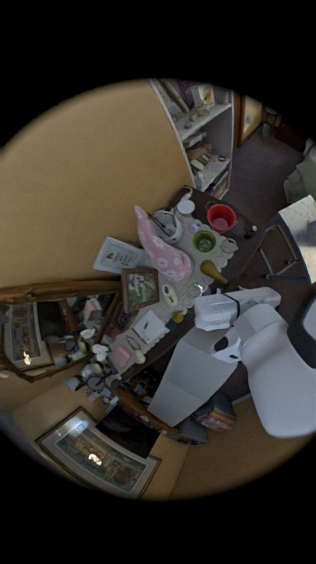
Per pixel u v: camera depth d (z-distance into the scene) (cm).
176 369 63.2
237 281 108.3
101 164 17.7
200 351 54.3
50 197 15.0
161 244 29.1
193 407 56.0
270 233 83.7
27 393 36.2
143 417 86.3
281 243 79.7
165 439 84.5
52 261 27.9
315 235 21.8
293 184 35.1
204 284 49.2
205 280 49.0
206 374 52.0
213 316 19.3
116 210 35.4
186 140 33.2
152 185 36.5
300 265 71.5
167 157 27.5
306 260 29.8
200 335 68.5
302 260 32.1
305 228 26.4
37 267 23.7
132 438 62.0
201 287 49.4
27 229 14.9
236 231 40.4
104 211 32.0
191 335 67.0
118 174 23.9
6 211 7.5
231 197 93.5
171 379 65.8
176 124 18.5
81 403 85.5
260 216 84.7
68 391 88.0
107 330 66.1
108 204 30.9
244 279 104.9
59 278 34.3
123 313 62.5
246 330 12.8
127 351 69.8
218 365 48.4
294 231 30.6
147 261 58.1
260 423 48.7
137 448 51.4
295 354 5.4
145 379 140.0
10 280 16.3
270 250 87.5
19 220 11.6
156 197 43.8
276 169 52.8
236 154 70.2
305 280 34.2
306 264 30.1
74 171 14.4
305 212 23.7
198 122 15.1
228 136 26.4
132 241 56.0
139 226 25.5
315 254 25.9
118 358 70.0
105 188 25.2
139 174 28.5
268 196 72.9
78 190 19.6
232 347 14.3
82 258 38.6
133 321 65.7
